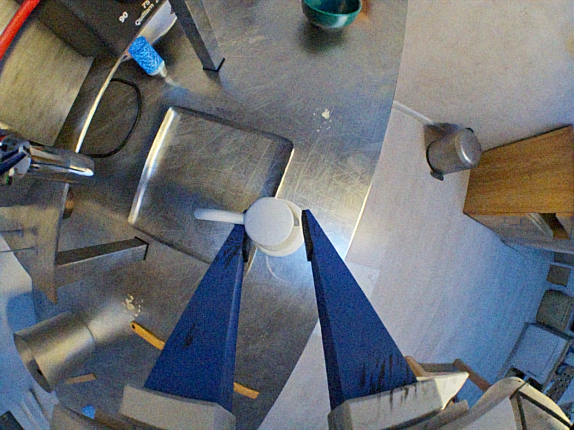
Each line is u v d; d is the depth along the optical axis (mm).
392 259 1210
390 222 1214
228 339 60
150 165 309
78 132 123
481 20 367
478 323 1204
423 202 1216
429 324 1204
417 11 514
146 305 309
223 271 84
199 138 312
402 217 1214
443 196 1218
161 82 315
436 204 1217
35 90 70
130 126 314
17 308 246
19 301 259
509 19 265
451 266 1211
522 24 233
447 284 1209
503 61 454
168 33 317
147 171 307
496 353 1198
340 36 318
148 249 311
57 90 90
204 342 57
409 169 1219
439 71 758
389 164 1219
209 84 315
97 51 93
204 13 202
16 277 259
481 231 1215
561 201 434
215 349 55
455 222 1215
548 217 658
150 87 315
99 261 200
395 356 51
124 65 316
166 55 316
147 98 314
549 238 666
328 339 64
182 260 311
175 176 311
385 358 51
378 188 1216
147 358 307
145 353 307
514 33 298
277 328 310
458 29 479
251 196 310
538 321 1203
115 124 314
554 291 1124
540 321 1108
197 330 60
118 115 314
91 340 298
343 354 54
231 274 83
